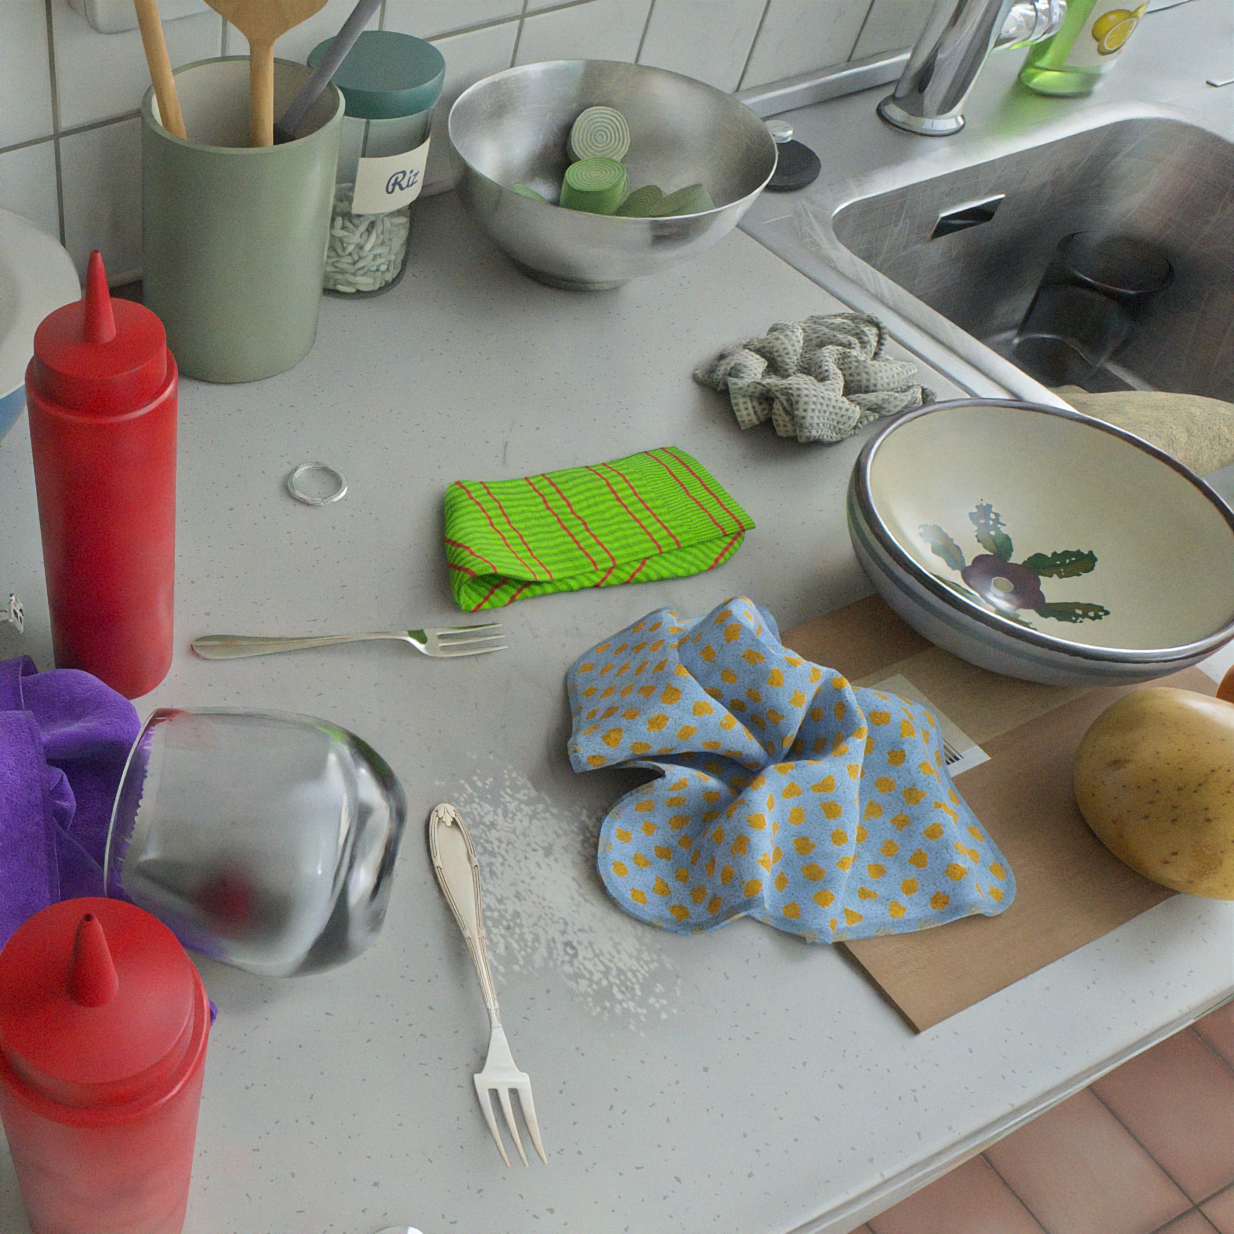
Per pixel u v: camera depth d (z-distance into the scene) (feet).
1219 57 2.792
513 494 1.968
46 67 2.084
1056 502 1.819
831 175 2.567
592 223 2.067
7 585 1.972
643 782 1.665
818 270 2.334
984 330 3.007
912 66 2.602
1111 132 2.665
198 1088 0.985
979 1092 1.377
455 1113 1.413
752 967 1.492
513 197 2.117
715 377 2.114
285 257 2.041
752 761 1.581
